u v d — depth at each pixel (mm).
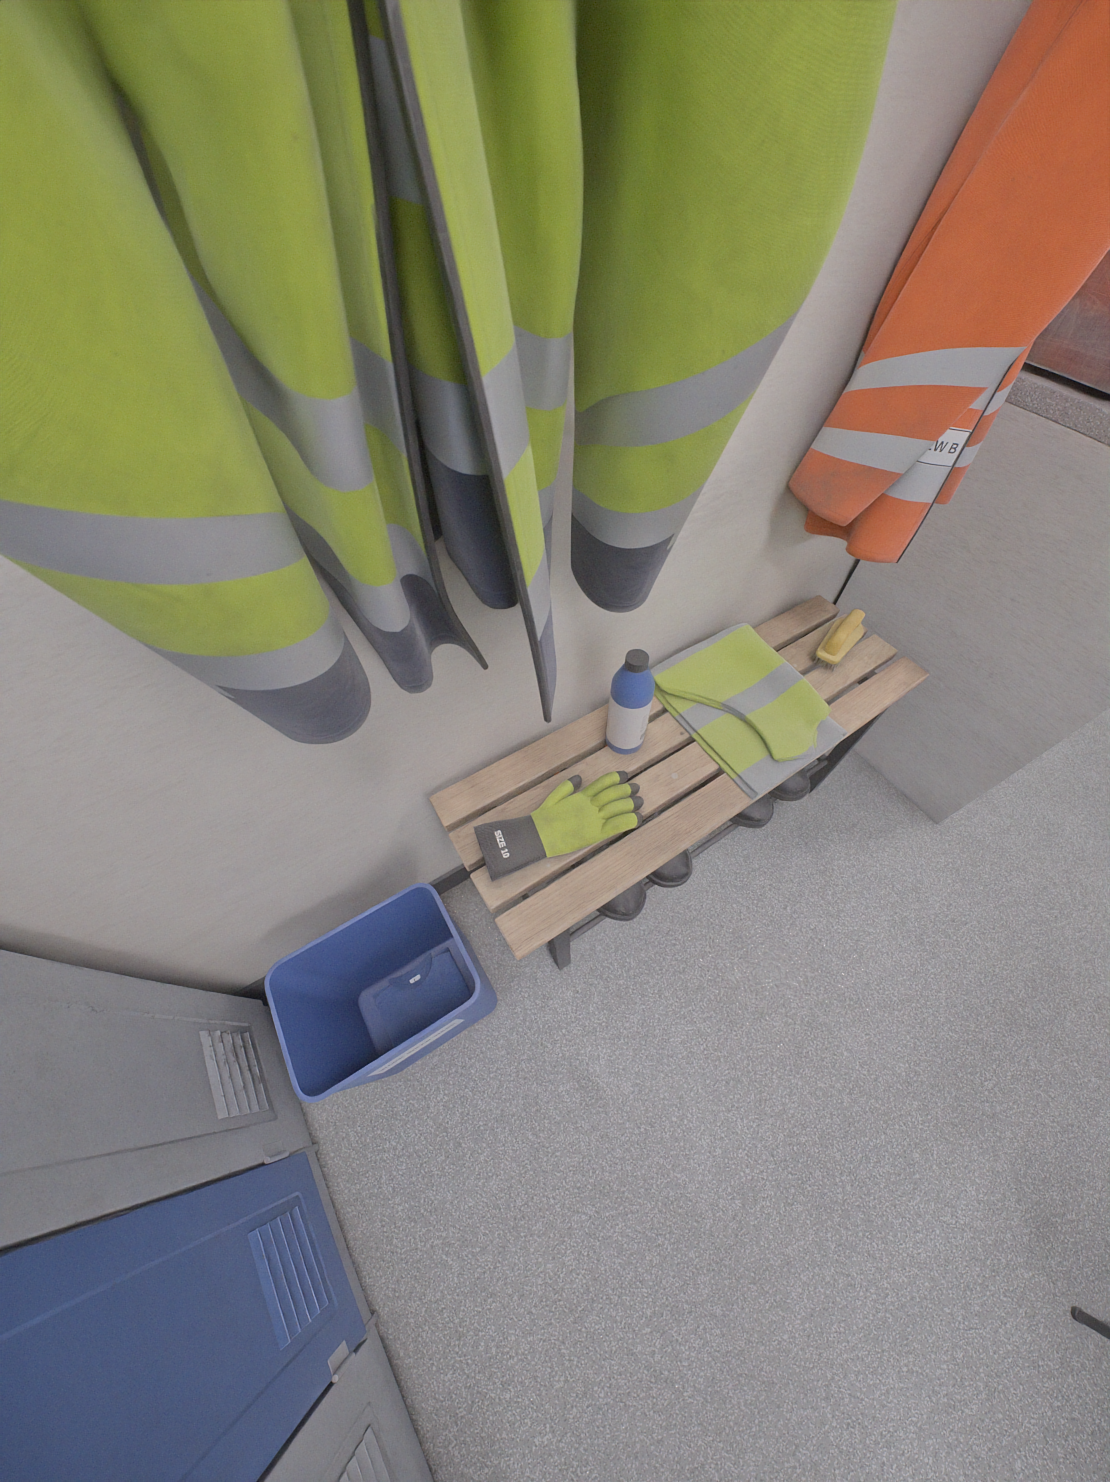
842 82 164
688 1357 679
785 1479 590
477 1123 874
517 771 799
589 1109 887
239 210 155
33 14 111
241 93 127
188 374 177
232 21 115
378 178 173
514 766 805
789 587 1004
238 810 590
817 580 1057
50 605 329
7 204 109
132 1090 526
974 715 1004
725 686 873
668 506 378
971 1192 785
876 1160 824
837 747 1112
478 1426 633
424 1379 665
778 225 207
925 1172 808
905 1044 934
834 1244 756
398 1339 693
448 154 161
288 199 152
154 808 514
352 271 213
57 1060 457
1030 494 740
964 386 516
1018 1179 790
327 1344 559
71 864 499
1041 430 686
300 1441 441
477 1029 968
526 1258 758
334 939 770
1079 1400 617
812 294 496
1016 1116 849
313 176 152
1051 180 370
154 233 152
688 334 254
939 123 413
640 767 814
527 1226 784
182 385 176
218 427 200
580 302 307
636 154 207
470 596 556
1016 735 943
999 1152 817
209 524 214
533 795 773
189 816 551
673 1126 868
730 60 157
